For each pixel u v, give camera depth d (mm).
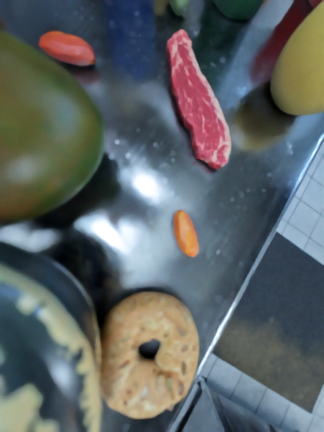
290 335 1128
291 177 170
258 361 1083
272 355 1100
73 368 63
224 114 164
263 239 161
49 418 54
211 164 151
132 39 155
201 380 1011
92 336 90
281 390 1093
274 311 1123
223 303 151
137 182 147
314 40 117
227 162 161
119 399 108
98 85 148
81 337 69
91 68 148
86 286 136
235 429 758
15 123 61
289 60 134
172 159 153
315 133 178
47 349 57
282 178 169
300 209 1208
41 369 55
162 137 153
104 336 111
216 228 155
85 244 138
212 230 154
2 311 51
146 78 155
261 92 172
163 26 161
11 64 61
